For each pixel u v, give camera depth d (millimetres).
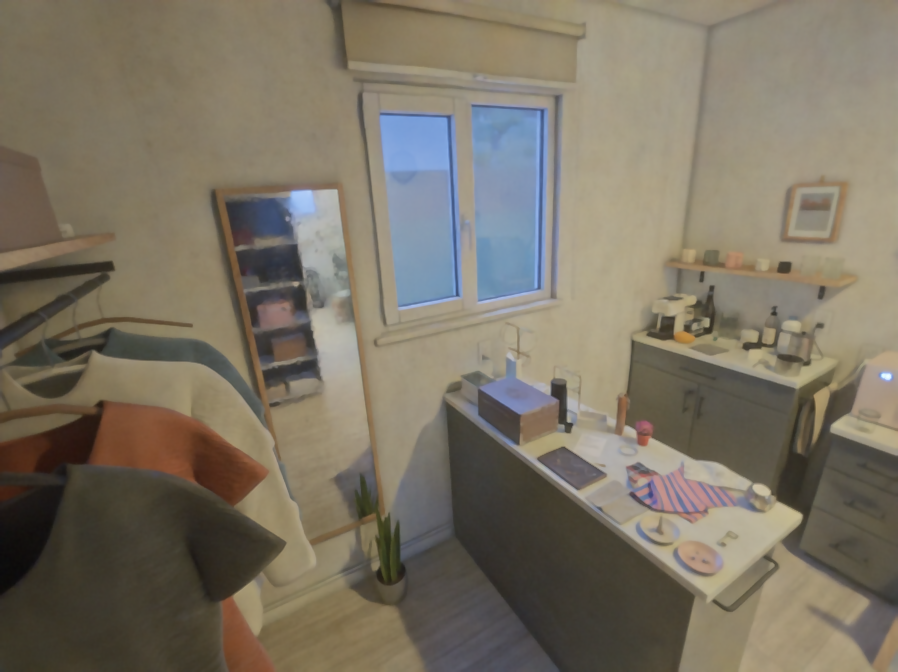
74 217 1157
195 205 1291
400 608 1861
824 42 1804
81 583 441
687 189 2457
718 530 1089
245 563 550
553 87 1757
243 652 812
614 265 2315
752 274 2090
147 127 1183
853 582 1824
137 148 1185
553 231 2085
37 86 1051
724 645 1189
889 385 1631
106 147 1151
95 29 1075
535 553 1550
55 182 1118
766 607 1749
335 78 1388
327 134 1423
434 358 1887
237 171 1322
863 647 1563
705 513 1145
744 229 2254
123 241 1226
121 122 1152
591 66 1884
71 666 448
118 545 461
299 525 1024
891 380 1623
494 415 1626
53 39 1042
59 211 1138
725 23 2120
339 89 1403
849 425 1707
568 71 1775
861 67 1719
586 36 1724
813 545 1881
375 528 1981
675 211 2455
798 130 1955
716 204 2353
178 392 789
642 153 2192
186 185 1266
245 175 1336
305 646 1720
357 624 1800
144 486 484
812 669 1507
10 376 702
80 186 1146
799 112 1937
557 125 1918
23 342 1173
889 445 1562
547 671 1573
